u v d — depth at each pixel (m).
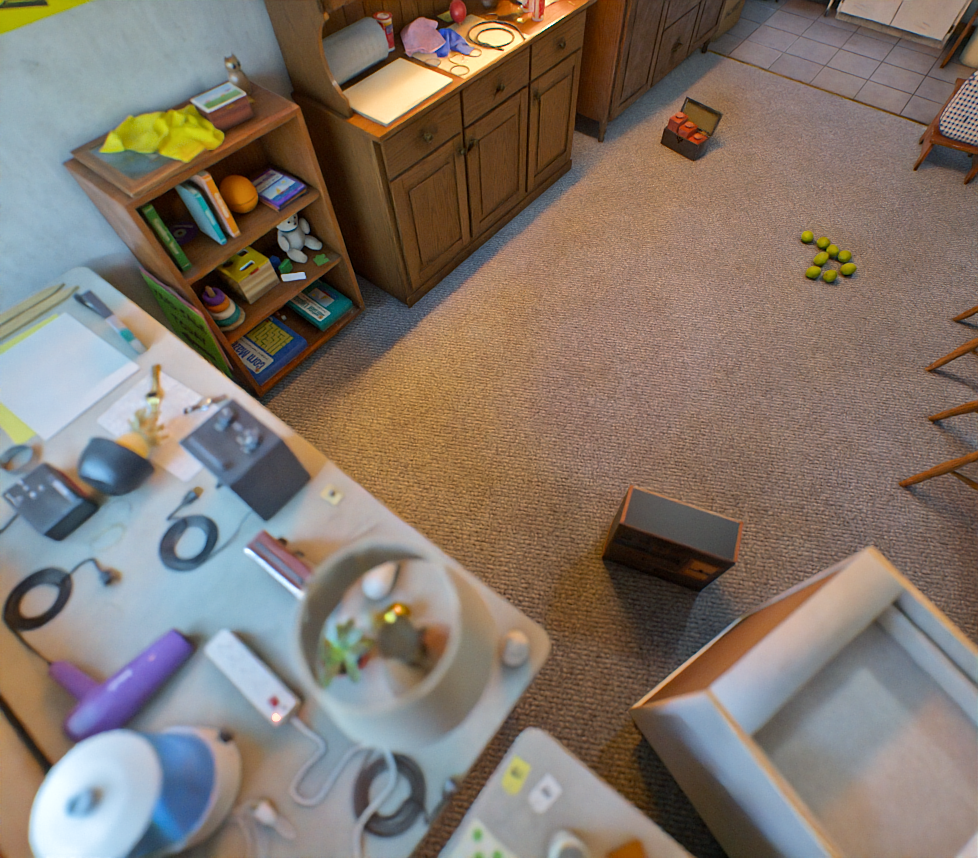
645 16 2.773
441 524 1.994
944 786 1.004
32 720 1.013
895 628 1.115
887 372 2.365
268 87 1.865
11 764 0.940
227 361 1.902
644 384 2.321
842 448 2.168
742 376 2.348
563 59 2.455
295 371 2.345
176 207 1.810
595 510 2.026
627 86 3.027
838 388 2.319
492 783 0.967
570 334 2.460
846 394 2.303
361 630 0.996
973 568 1.920
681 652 1.772
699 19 3.324
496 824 0.934
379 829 0.931
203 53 1.649
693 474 2.104
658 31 2.974
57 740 0.997
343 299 2.393
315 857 0.911
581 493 2.061
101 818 0.717
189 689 1.041
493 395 2.287
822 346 2.437
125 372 1.424
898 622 1.100
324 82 1.781
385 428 2.201
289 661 1.068
